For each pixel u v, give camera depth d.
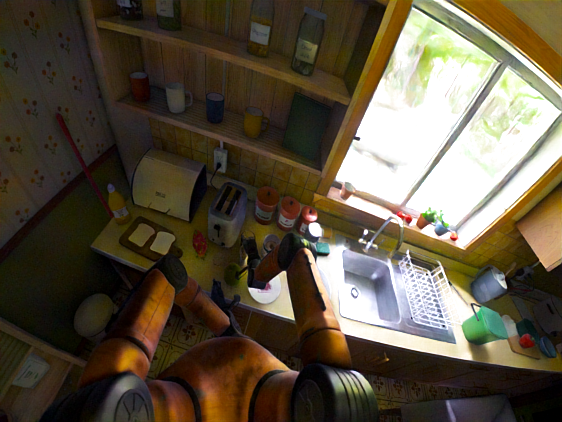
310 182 1.189
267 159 1.144
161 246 0.944
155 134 1.162
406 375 1.463
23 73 0.634
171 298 0.435
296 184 1.217
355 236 1.372
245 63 0.637
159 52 0.858
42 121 0.760
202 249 0.971
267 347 1.467
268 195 1.161
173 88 0.839
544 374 1.211
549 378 1.282
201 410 0.332
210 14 0.743
